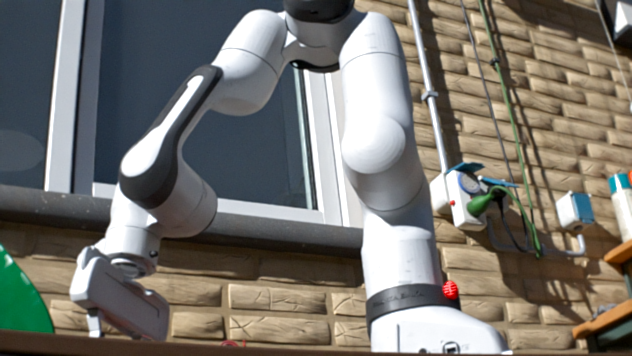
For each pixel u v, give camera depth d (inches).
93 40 69.31
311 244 62.50
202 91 47.89
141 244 47.49
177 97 48.09
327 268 63.90
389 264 43.09
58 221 54.57
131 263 47.68
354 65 49.58
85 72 67.40
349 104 48.78
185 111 47.01
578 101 89.50
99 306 43.97
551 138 84.13
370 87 48.17
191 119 47.12
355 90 48.72
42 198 54.25
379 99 47.35
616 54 98.65
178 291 57.43
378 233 44.98
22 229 54.23
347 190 72.86
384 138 43.28
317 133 75.52
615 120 91.50
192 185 46.98
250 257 61.30
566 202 78.00
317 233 63.13
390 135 43.41
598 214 81.94
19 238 53.71
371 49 49.56
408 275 42.56
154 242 48.41
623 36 97.90
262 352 28.96
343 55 50.86
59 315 52.44
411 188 45.74
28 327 30.42
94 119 65.66
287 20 52.53
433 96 77.14
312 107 76.77
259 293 60.19
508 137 80.98
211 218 48.80
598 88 92.91
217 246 60.60
